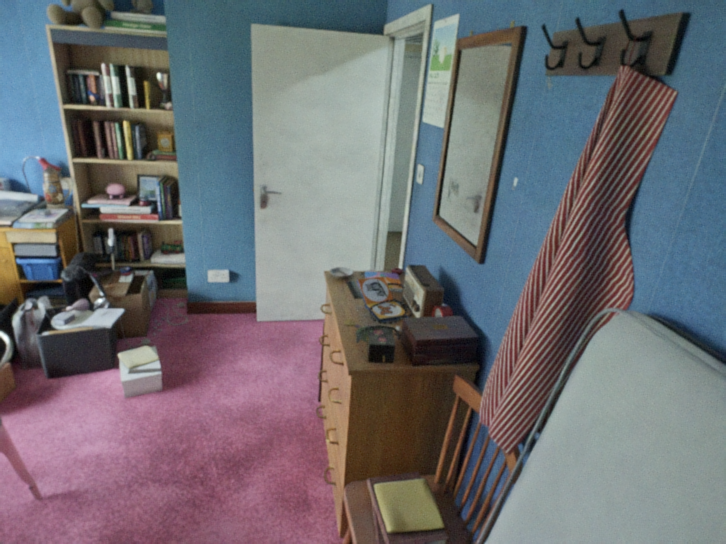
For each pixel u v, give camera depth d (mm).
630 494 741
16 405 2472
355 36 2838
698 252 771
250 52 2905
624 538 736
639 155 881
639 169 886
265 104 2890
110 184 3430
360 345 1623
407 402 1581
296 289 3422
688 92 789
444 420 1639
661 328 787
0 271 3170
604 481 793
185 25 2795
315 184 3145
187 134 3033
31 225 3004
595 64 990
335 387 1809
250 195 3251
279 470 2178
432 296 1739
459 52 1743
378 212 3358
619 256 935
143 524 1877
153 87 3346
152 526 1871
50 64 3214
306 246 3306
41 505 1928
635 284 906
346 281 2133
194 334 3251
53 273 3212
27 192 3508
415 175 2341
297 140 3011
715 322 741
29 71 3211
